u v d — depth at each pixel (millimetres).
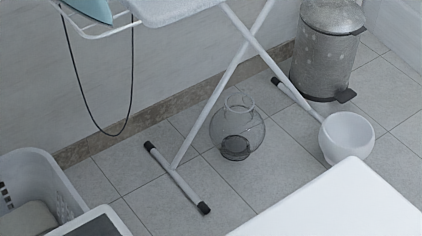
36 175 1788
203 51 2081
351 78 2365
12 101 1670
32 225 1719
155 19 1194
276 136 2128
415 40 2334
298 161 2046
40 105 1751
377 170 2024
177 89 2126
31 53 1605
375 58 2462
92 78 1820
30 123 1771
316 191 900
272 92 2293
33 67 1641
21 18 1510
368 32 2592
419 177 2004
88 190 1934
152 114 2107
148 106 2083
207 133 2130
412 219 865
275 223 857
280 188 1960
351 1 2102
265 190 1953
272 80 2312
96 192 1929
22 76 1636
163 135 2118
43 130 1826
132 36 1722
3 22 1481
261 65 2348
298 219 863
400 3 2338
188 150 2070
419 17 2270
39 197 1840
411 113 2230
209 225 1850
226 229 1840
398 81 2361
